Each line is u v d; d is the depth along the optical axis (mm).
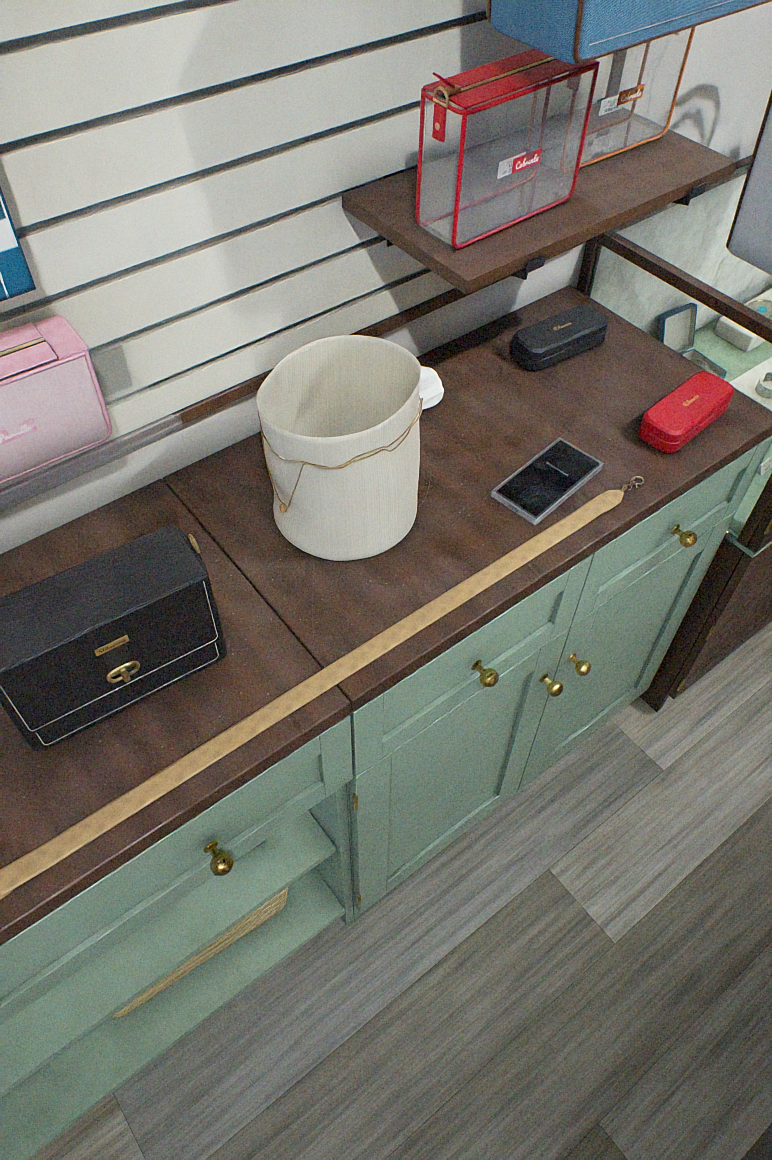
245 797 917
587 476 1149
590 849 1702
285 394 1029
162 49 780
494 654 1137
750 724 1887
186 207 897
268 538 1080
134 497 1123
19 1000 888
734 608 1619
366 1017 1504
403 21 917
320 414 1101
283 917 1517
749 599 1654
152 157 839
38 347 803
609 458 1181
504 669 1178
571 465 1155
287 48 854
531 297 1415
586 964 1564
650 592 1412
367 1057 1464
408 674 980
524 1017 1507
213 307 1003
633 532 1150
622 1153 1382
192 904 1251
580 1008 1517
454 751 1298
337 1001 1520
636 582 1302
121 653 833
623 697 1764
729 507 1356
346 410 1103
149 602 808
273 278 1046
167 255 934
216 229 936
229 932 1411
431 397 1204
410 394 1034
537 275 1387
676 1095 1434
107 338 938
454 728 1229
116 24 755
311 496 979
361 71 924
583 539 1085
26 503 1035
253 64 843
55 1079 1354
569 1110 1418
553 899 1638
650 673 1764
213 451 1179
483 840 1711
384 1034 1487
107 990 1176
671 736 1865
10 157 758
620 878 1666
